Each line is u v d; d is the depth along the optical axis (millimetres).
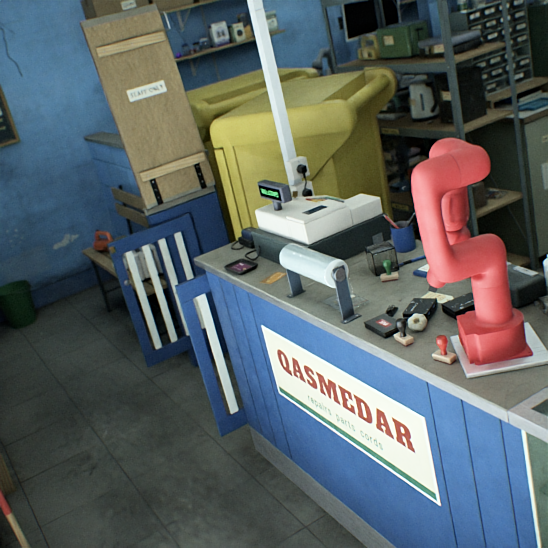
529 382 1611
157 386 3978
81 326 5018
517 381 1624
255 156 3441
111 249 3658
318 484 2720
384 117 4302
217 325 4057
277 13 6030
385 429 2096
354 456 2356
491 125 4133
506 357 1691
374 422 2139
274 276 2517
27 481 3414
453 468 1864
